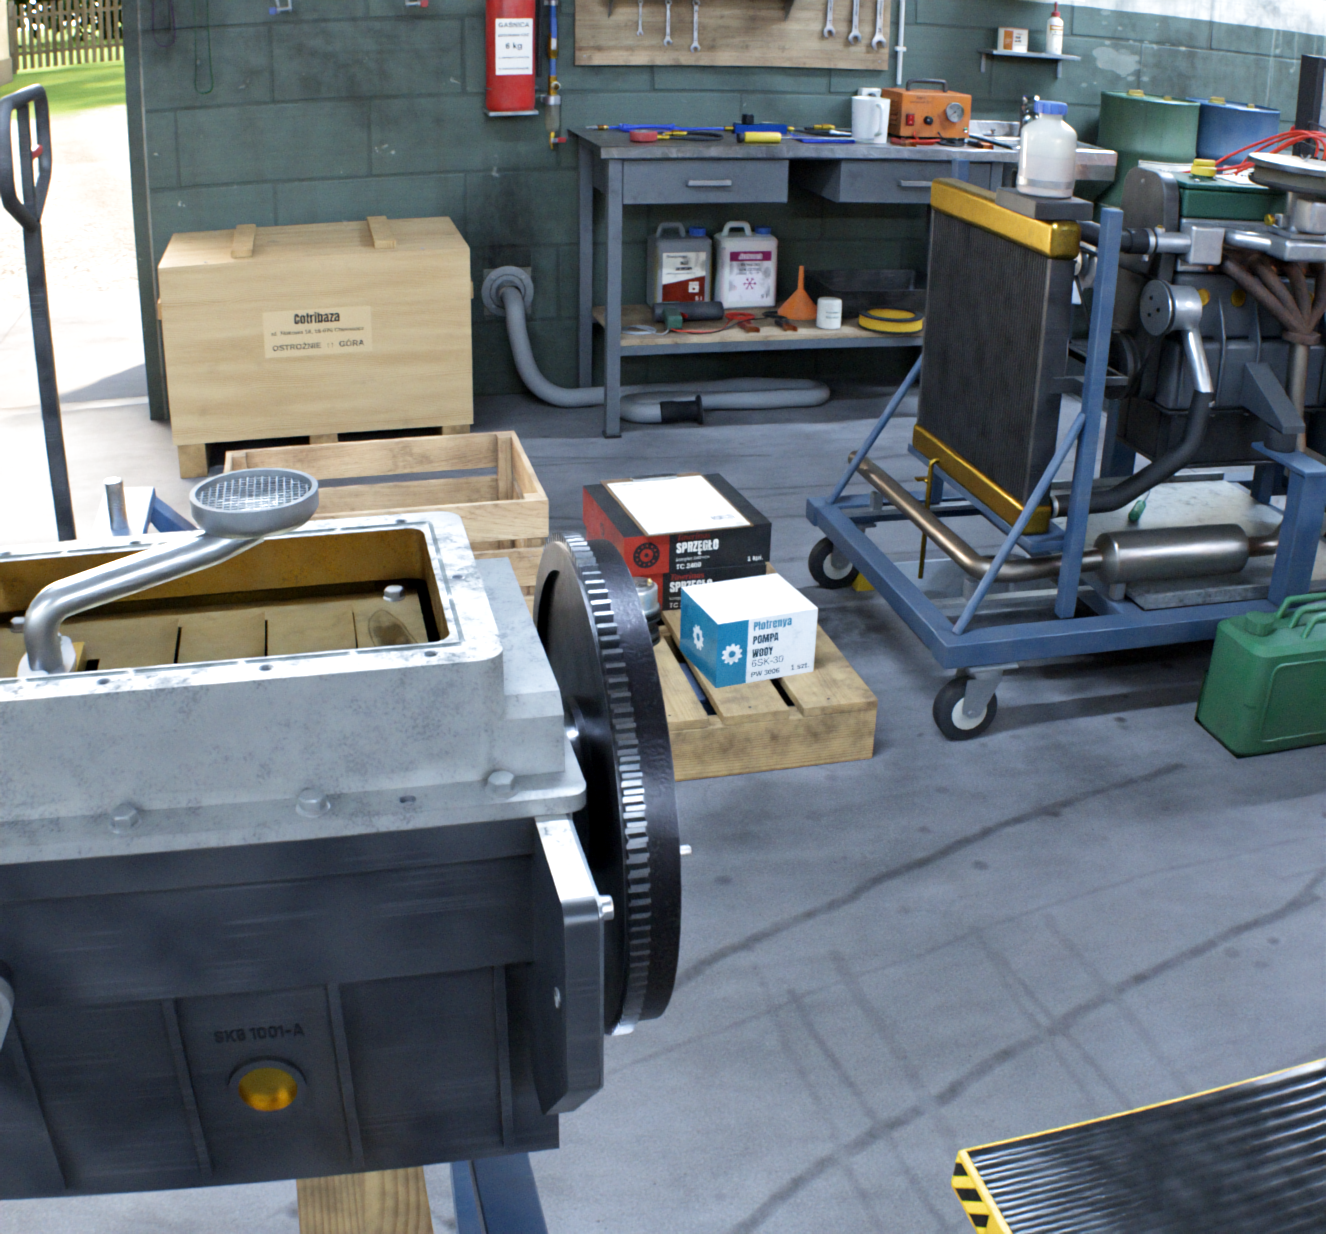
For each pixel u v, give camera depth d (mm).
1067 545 2655
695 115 4497
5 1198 791
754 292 4610
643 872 714
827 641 2807
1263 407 2764
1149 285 2714
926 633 2691
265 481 760
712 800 2510
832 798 2519
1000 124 4720
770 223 4705
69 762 664
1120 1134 931
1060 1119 1785
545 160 4450
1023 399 2632
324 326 3901
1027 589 3259
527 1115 850
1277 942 2116
